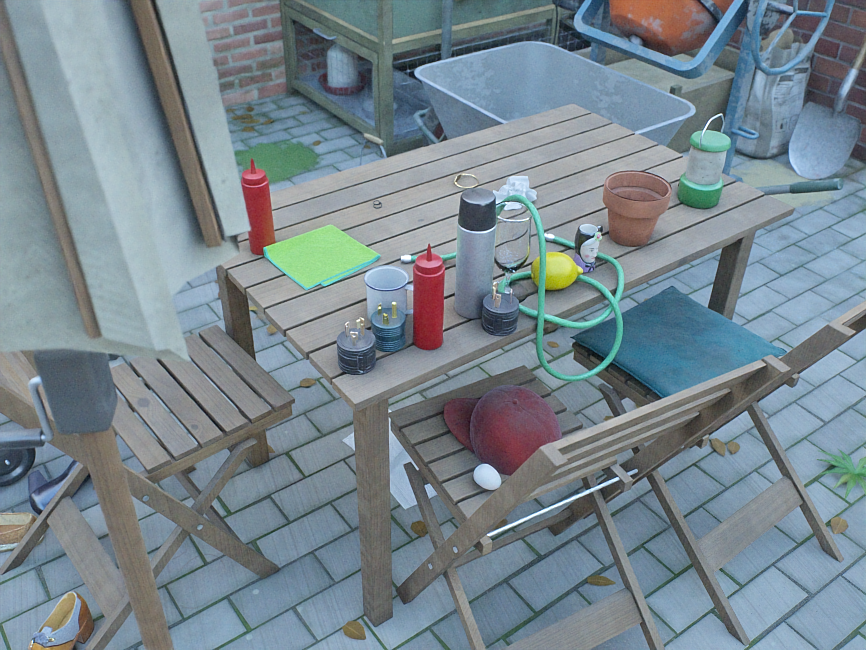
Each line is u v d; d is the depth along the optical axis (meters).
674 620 1.969
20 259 0.721
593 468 1.728
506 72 3.303
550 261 1.687
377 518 1.735
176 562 2.076
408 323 1.633
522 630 1.941
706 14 2.878
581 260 1.768
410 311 1.625
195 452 1.767
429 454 1.752
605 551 2.123
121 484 1.052
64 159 0.662
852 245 3.312
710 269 3.159
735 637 1.930
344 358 1.494
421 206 1.998
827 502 2.262
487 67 3.249
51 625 1.859
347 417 2.495
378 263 1.799
